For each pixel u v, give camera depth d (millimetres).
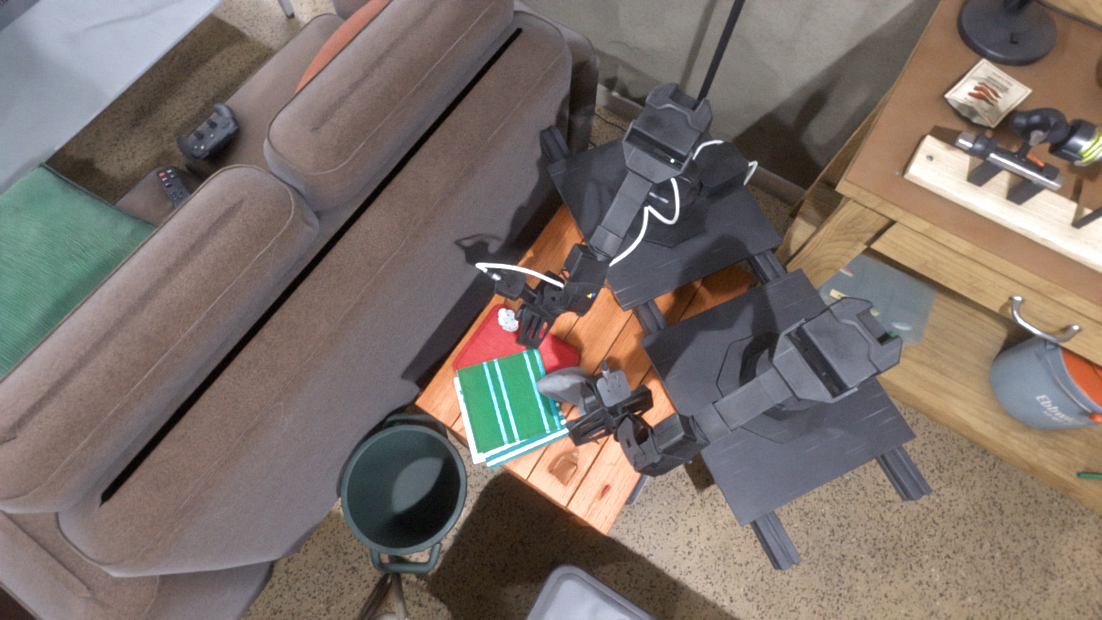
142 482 911
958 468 1695
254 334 989
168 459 927
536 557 1600
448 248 1253
